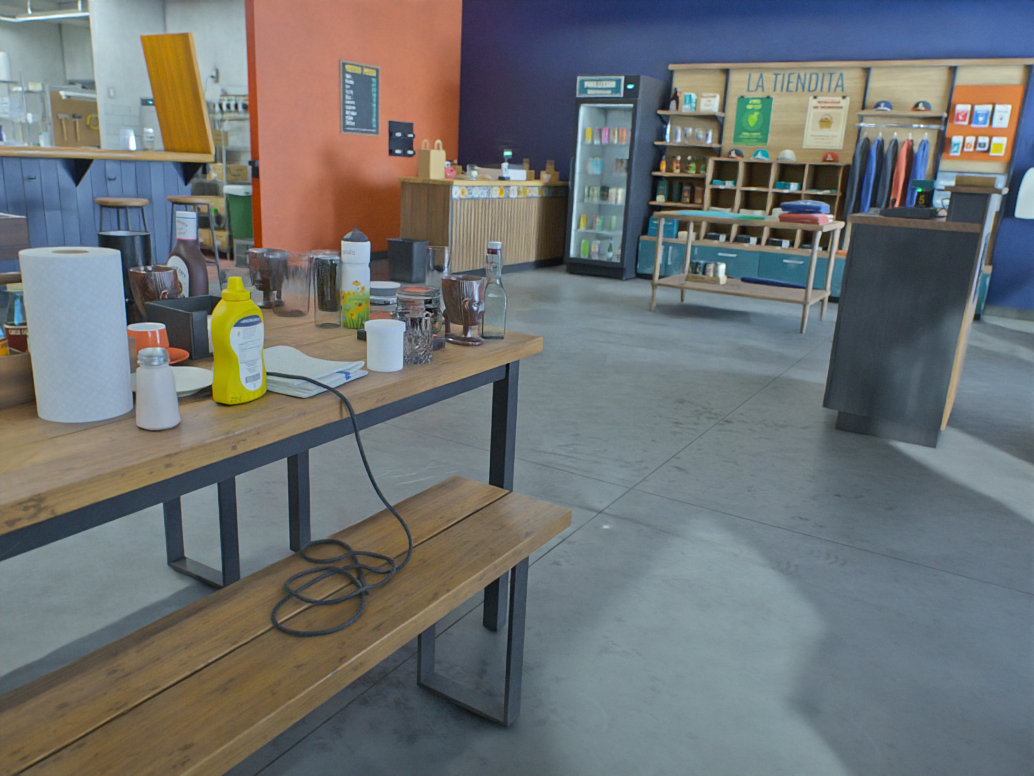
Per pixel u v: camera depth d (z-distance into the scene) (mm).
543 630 2026
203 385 1302
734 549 2515
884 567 2447
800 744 1666
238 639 1160
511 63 9240
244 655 1124
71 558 2258
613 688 1815
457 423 3578
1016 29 6735
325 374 1357
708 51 8072
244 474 2900
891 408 3624
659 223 6396
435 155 7567
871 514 2830
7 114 8698
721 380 4548
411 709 1712
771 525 2699
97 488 960
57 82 13573
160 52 6234
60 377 1108
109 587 2121
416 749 1597
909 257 3460
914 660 1979
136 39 8546
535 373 4495
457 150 9853
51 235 5694
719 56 8026
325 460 3071
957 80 7014
